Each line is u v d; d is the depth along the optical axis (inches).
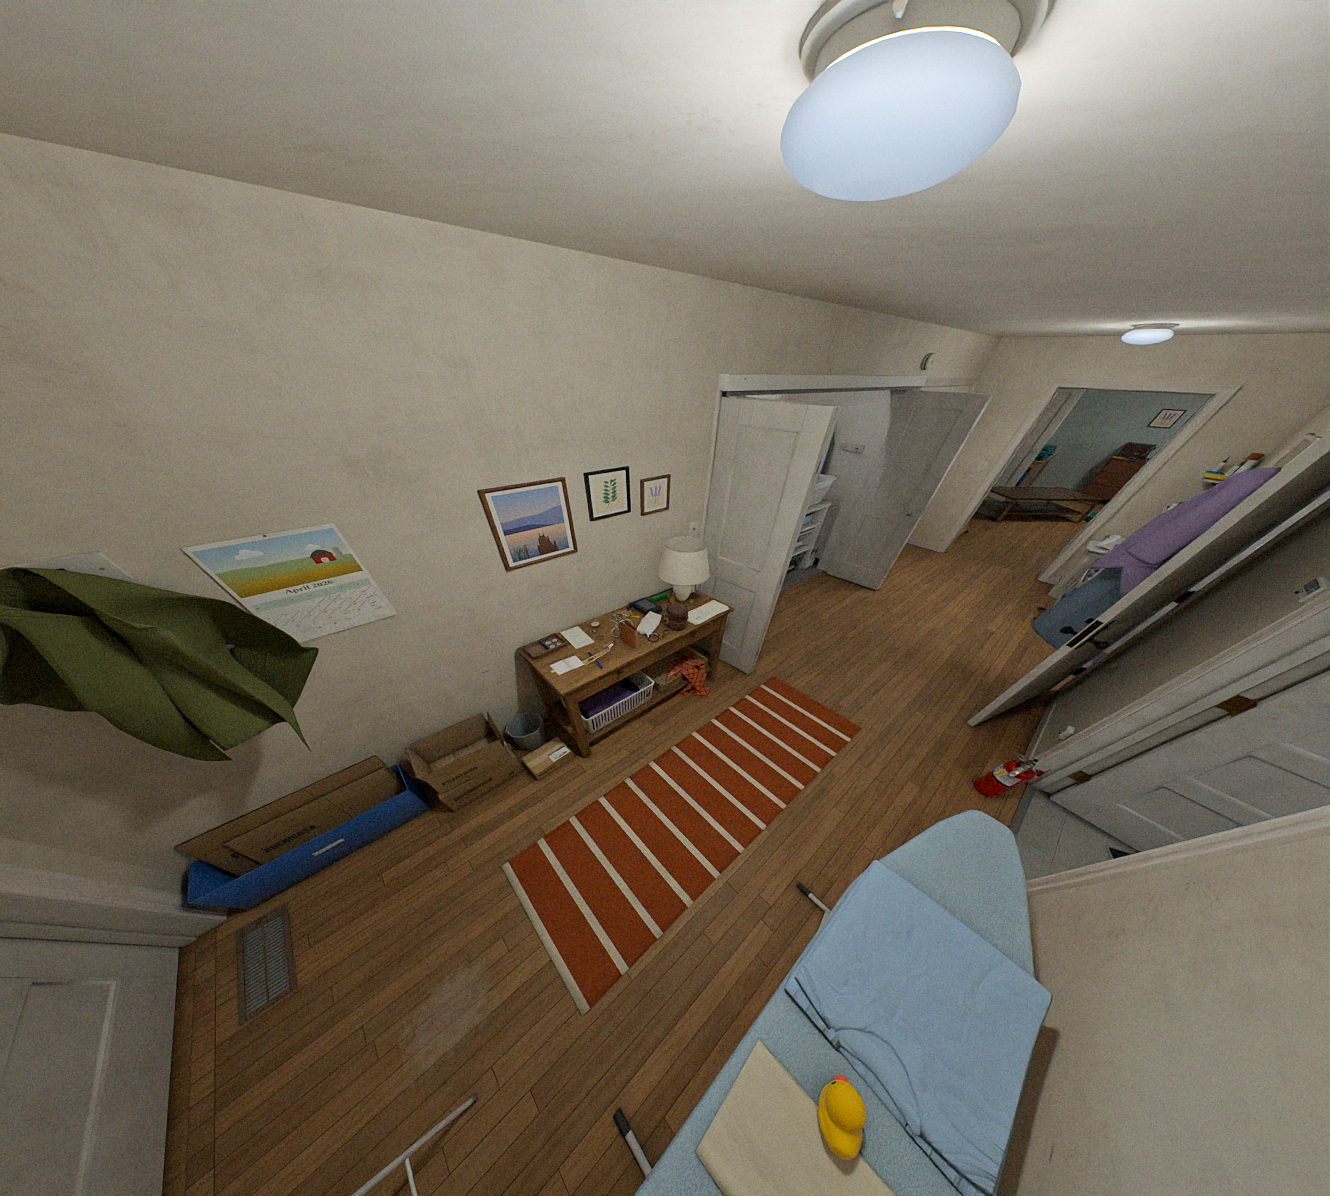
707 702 91.64
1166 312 67.24
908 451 110.00
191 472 32.20
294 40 14.06
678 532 78.11
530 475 51.15
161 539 33.34
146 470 30.64
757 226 31.51
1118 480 230.10
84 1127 35.05
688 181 24.06
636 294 46.31
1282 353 93.64
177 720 35.09
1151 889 33.37
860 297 61.75
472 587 55.45
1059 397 199.64
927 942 31.92
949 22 11.37
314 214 28.64
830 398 121.73
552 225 32.73
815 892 59.08
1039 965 37.07
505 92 16.48
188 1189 36.90
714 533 80.64
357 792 61.95
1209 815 56.20
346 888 57.96
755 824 67.46
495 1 12.28
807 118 13.41
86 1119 35.44
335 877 59.14
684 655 97.45
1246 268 39.22
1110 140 18.57
